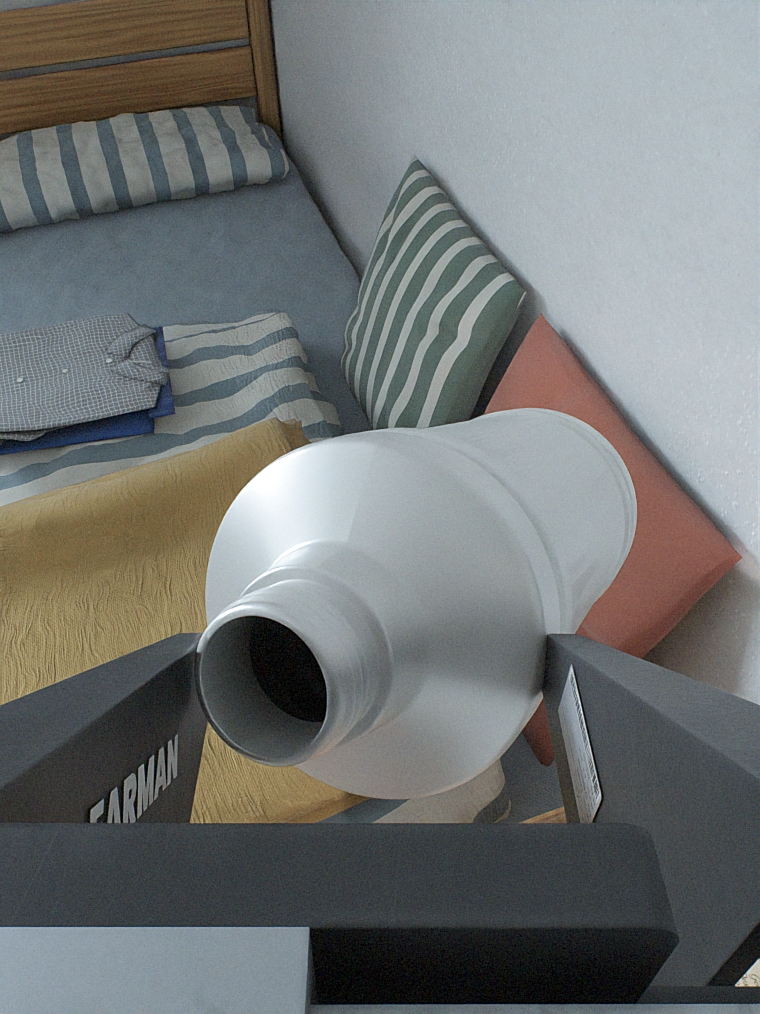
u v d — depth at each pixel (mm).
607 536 238
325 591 142
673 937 53
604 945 54
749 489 718
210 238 1757
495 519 153
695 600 768
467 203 1146
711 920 80
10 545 975
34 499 1068
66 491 1031
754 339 663
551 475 207
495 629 152
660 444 835
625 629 814
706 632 843
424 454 158
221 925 51
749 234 639
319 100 1762
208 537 1018
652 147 725
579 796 129
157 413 1181
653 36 686
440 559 152
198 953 50
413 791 168
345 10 1439
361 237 1722
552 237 939
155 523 1013
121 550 1001
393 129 1360
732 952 75
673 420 802
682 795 88
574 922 52
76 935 51
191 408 1240
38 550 980
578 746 130
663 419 818
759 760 76
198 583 973
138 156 1778
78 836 56
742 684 805
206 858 55
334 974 57
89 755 88
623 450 824
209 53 1997
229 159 1806
